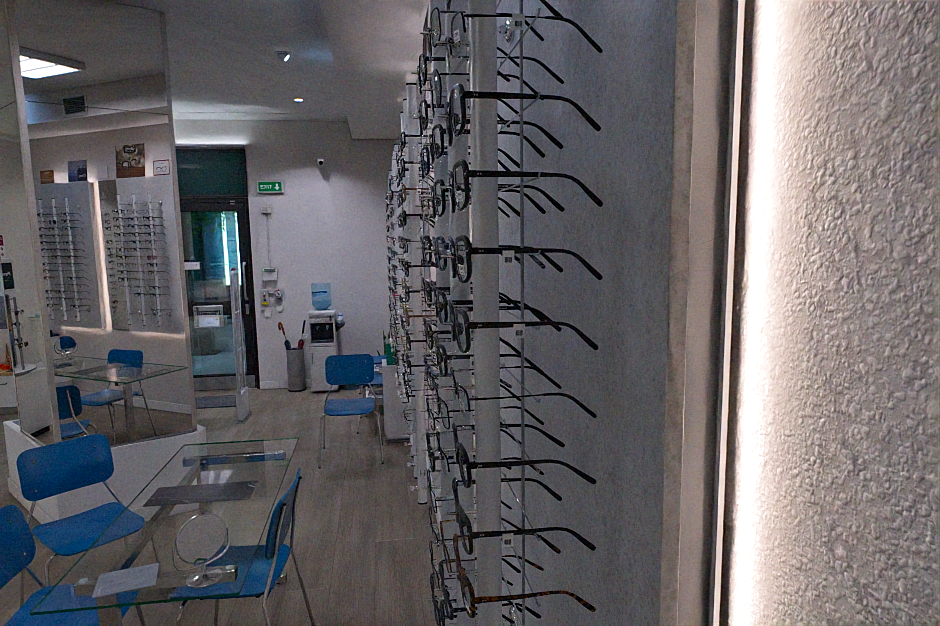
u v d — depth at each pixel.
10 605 3.117
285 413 6.429
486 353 0.697
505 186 0.758
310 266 7.381
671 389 0.548
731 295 0.564
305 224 7.309
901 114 0.398
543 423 0.892
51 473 3.056
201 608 3.066
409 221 2.092
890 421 0.416
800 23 0.488
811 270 0.486
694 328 0.563
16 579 3.356
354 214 7.379
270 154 7.149
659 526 0.569
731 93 0.530
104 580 1.988
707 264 0.557
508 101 1.129
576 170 0.765
